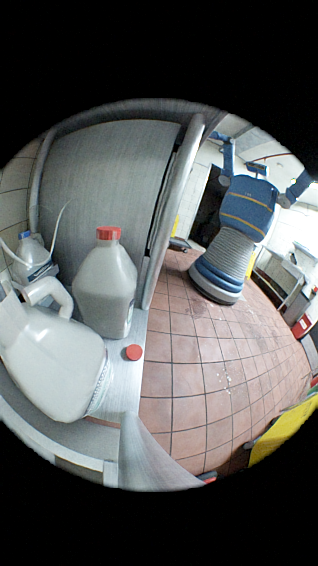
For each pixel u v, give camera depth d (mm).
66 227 282
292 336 754
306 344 522
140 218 283
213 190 3249
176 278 981
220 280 764
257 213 431
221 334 597
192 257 1657
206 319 672
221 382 362
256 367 421
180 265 1247
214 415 235
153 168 178
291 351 526
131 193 232
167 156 146
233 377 381
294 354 488
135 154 141
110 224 293
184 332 561
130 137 89
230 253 690
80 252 352
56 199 201
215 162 888
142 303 429
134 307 444
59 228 280
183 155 117
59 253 348
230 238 668
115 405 176
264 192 295
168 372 386
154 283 368
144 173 189
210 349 504
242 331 653
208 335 575
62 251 343
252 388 314
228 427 169
